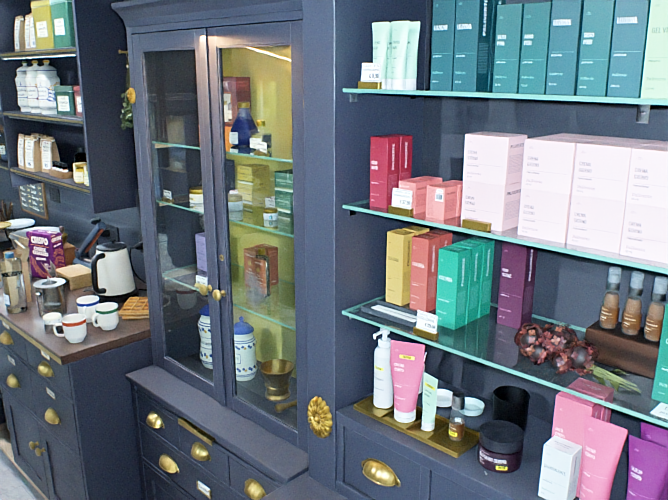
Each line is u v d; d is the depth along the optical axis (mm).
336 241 1438
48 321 2253
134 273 2771
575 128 1315
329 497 1593
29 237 2822
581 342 1176
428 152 1587
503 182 1167
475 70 1163
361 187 1464
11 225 3408
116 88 2592
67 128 3108
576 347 1164
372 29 1391
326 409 1556
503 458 1293
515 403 1414
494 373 1577
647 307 1282
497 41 1119
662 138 1200
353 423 1515
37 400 2446
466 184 1223
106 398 2240
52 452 2471
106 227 2986
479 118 1469
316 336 1541
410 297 1502
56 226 3428
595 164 1044
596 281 1348
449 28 1185
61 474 2448
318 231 1464
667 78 939
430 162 1589
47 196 3437
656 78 950
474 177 1207
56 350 2132
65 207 3295
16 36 3038
